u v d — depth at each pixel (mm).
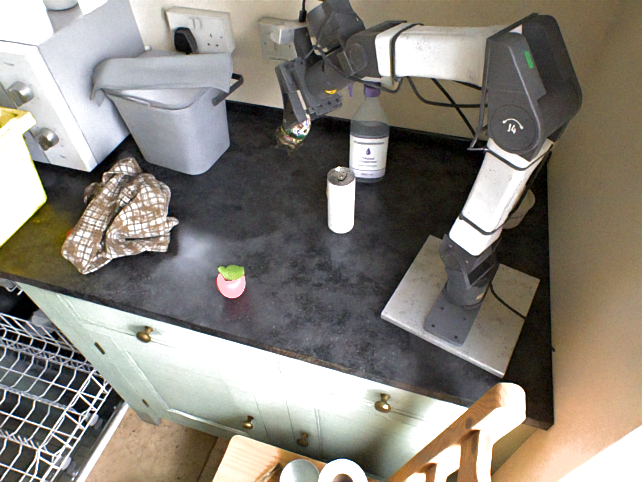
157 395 1286
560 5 829
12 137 846
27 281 872
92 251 865
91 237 868
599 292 609
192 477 1456
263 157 1092
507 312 775
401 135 1118
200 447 1516
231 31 1056
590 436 546
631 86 658
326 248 896
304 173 1050
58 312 1010
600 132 745
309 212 964
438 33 544
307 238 915
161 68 959
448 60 537
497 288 808
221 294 828
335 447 1162
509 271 833
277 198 995
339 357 740
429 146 1109
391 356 740
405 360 735
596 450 524
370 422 936
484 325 759
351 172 849
